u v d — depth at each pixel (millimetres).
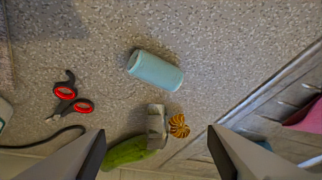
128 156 351
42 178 56
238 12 200
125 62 243
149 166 498
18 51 226
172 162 476
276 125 377
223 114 336
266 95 298
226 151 76
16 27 204
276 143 435
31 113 315
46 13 194
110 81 267
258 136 408
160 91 286
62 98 279
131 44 224
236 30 215
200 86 281
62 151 72
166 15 200
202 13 199
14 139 374
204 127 366
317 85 295
